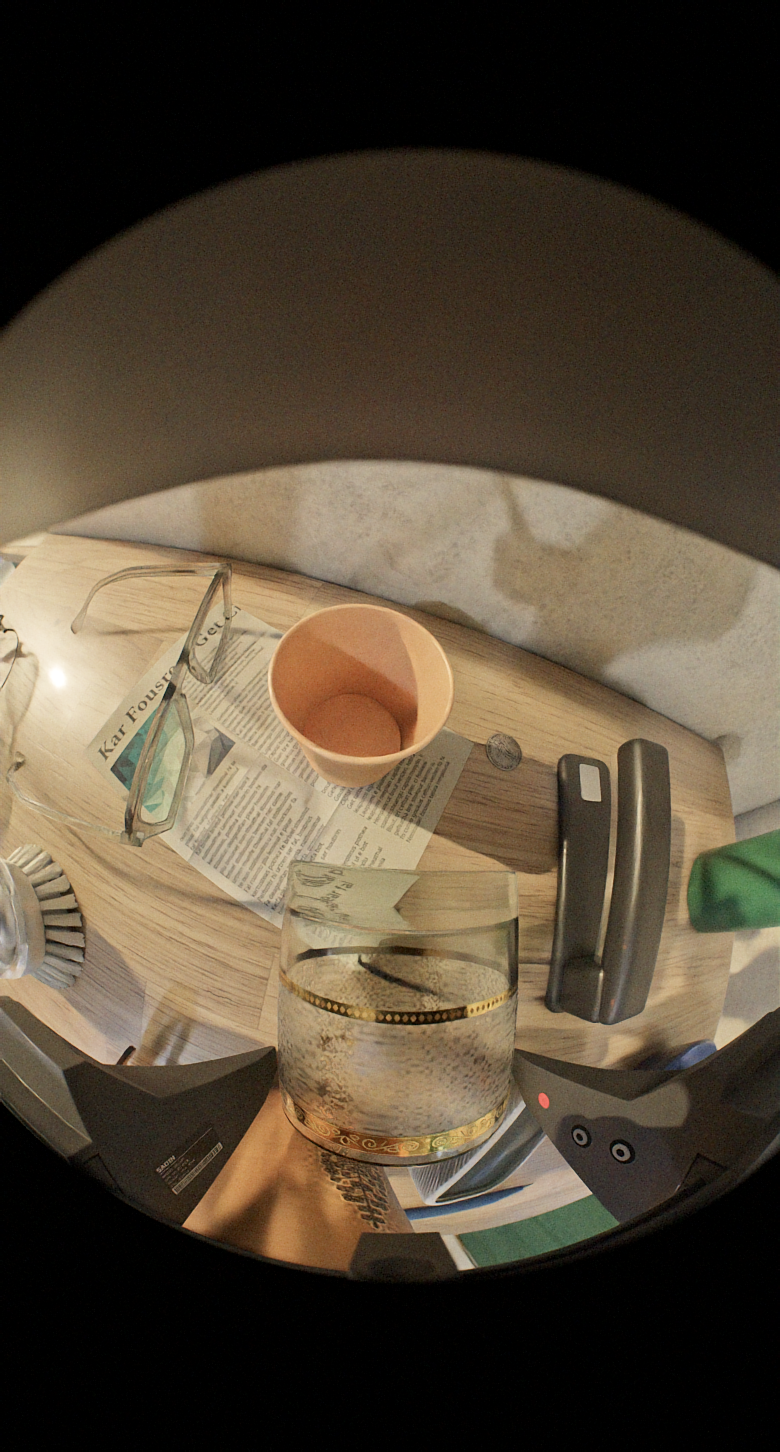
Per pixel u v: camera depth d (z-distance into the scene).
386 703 0.159
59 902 0.067
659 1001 0.119
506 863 0.147
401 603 0.211
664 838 0.111
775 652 0.140
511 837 0.154
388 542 0.171
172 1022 0.069
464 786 0.160
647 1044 0.102
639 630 0.177
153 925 0.090
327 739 0.146
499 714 0.186
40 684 0.110
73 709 0.115
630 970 0.088
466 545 0.163
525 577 0.171
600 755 0.193
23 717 0.098
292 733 0.088
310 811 0.135
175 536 0.178
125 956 0.077
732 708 0.203
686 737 0.233
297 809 0.134
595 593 0.166
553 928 0.135
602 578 0.156
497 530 0.150
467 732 0.175
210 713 0.141
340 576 0.199
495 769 0.169
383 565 0.186
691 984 0.127
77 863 0.086
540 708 0.196
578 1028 0.108
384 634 0.127
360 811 0.141
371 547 0.176
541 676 0.210
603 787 0.173
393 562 0.183
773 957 0.196
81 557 0.157
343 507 0.154
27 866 0.062
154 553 0.177
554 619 0.192
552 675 0.213
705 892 0.145
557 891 0.143
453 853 0.143
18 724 0.095
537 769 0.176
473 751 0.170
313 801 0.138
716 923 0.130
